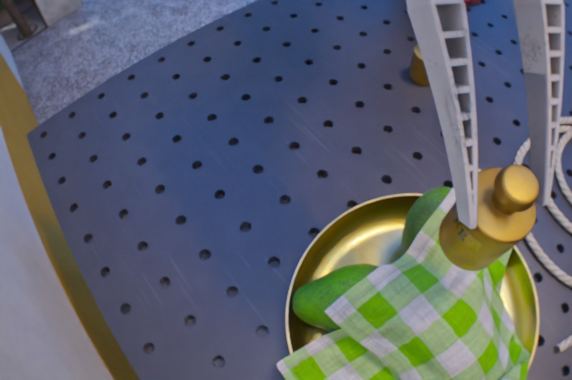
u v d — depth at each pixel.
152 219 0.457
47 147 0.520
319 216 0.450
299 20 0.617
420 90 0.535
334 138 0.500
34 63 1.734
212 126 0.518
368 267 0.359
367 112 0.518
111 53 1.699
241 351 0.382
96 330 0.643
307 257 0.406
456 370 0.299
